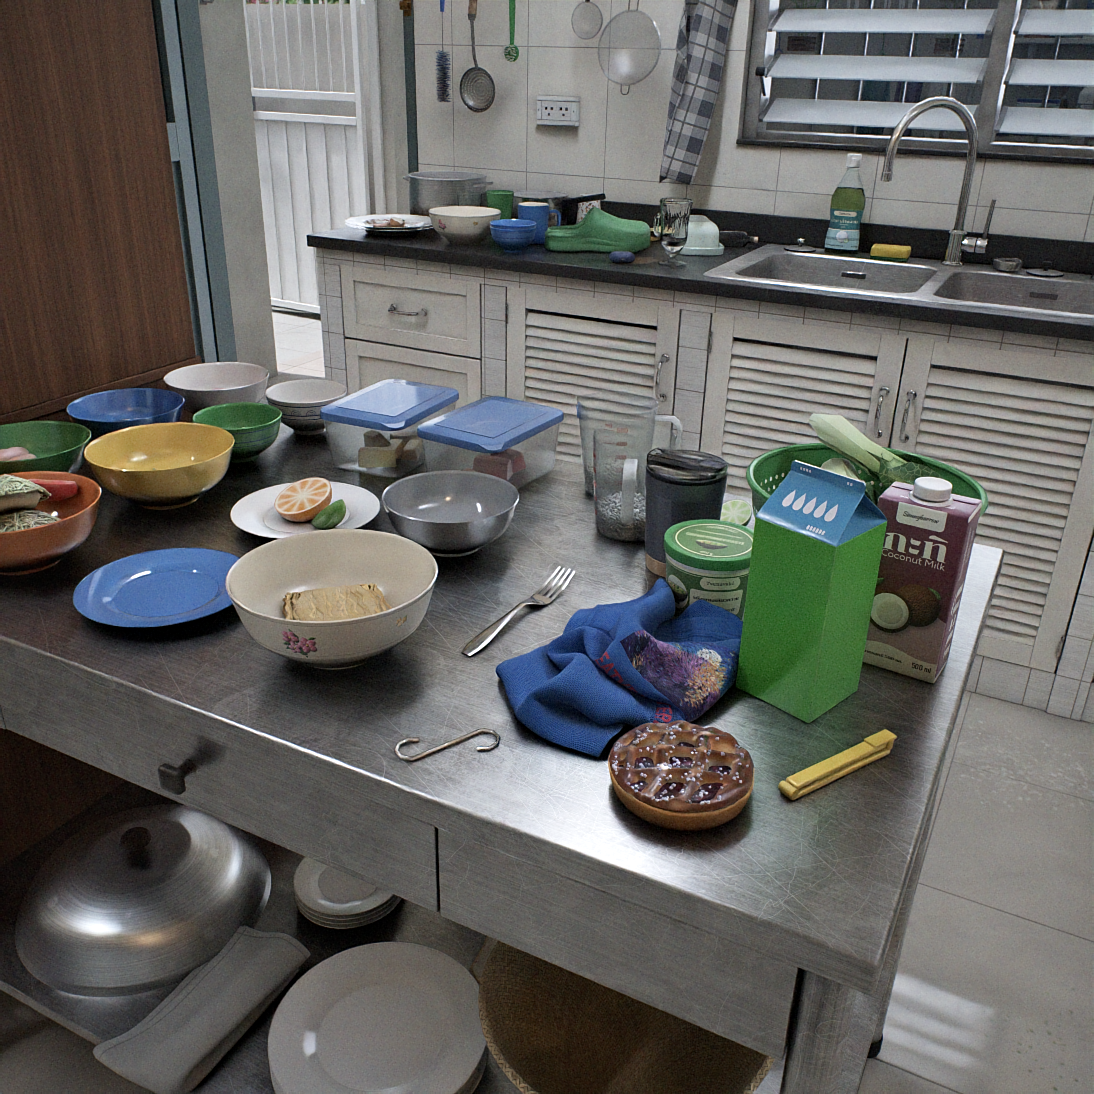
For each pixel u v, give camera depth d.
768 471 1.169
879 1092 1.453
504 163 3.065
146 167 1.499
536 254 2.535
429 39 3.029
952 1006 1.588
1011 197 2.488
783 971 0.692
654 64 2.640
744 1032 0.730
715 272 2.356
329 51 4.903
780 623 0.853
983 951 1.688
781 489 0.842
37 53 1.315
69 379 1.462
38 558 1.043
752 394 2.367
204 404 1.483
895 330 2.160
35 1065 1.463
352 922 1.367
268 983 1.267
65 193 1.393
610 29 2.778
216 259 3.859
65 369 1.453
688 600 0.985
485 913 0.812
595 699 0.828
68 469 1.253
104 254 1.469
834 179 2.658
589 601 1.050
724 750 0.787
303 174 5.255
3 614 1.001
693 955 0.725
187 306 1.624
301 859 1.505
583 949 0.775
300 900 1.390
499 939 0.816
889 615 0.922
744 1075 0.967
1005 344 2.072
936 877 1.840
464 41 2.981
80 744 0.998
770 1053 0.726
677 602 0.998
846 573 0.819
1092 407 2.052
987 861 1.880
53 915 1.313
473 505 1.203
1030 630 2.269
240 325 4.328
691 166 2.705
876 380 2.217
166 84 3.446
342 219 5.227
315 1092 1.115
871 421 2.255
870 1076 1.475
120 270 1.499
